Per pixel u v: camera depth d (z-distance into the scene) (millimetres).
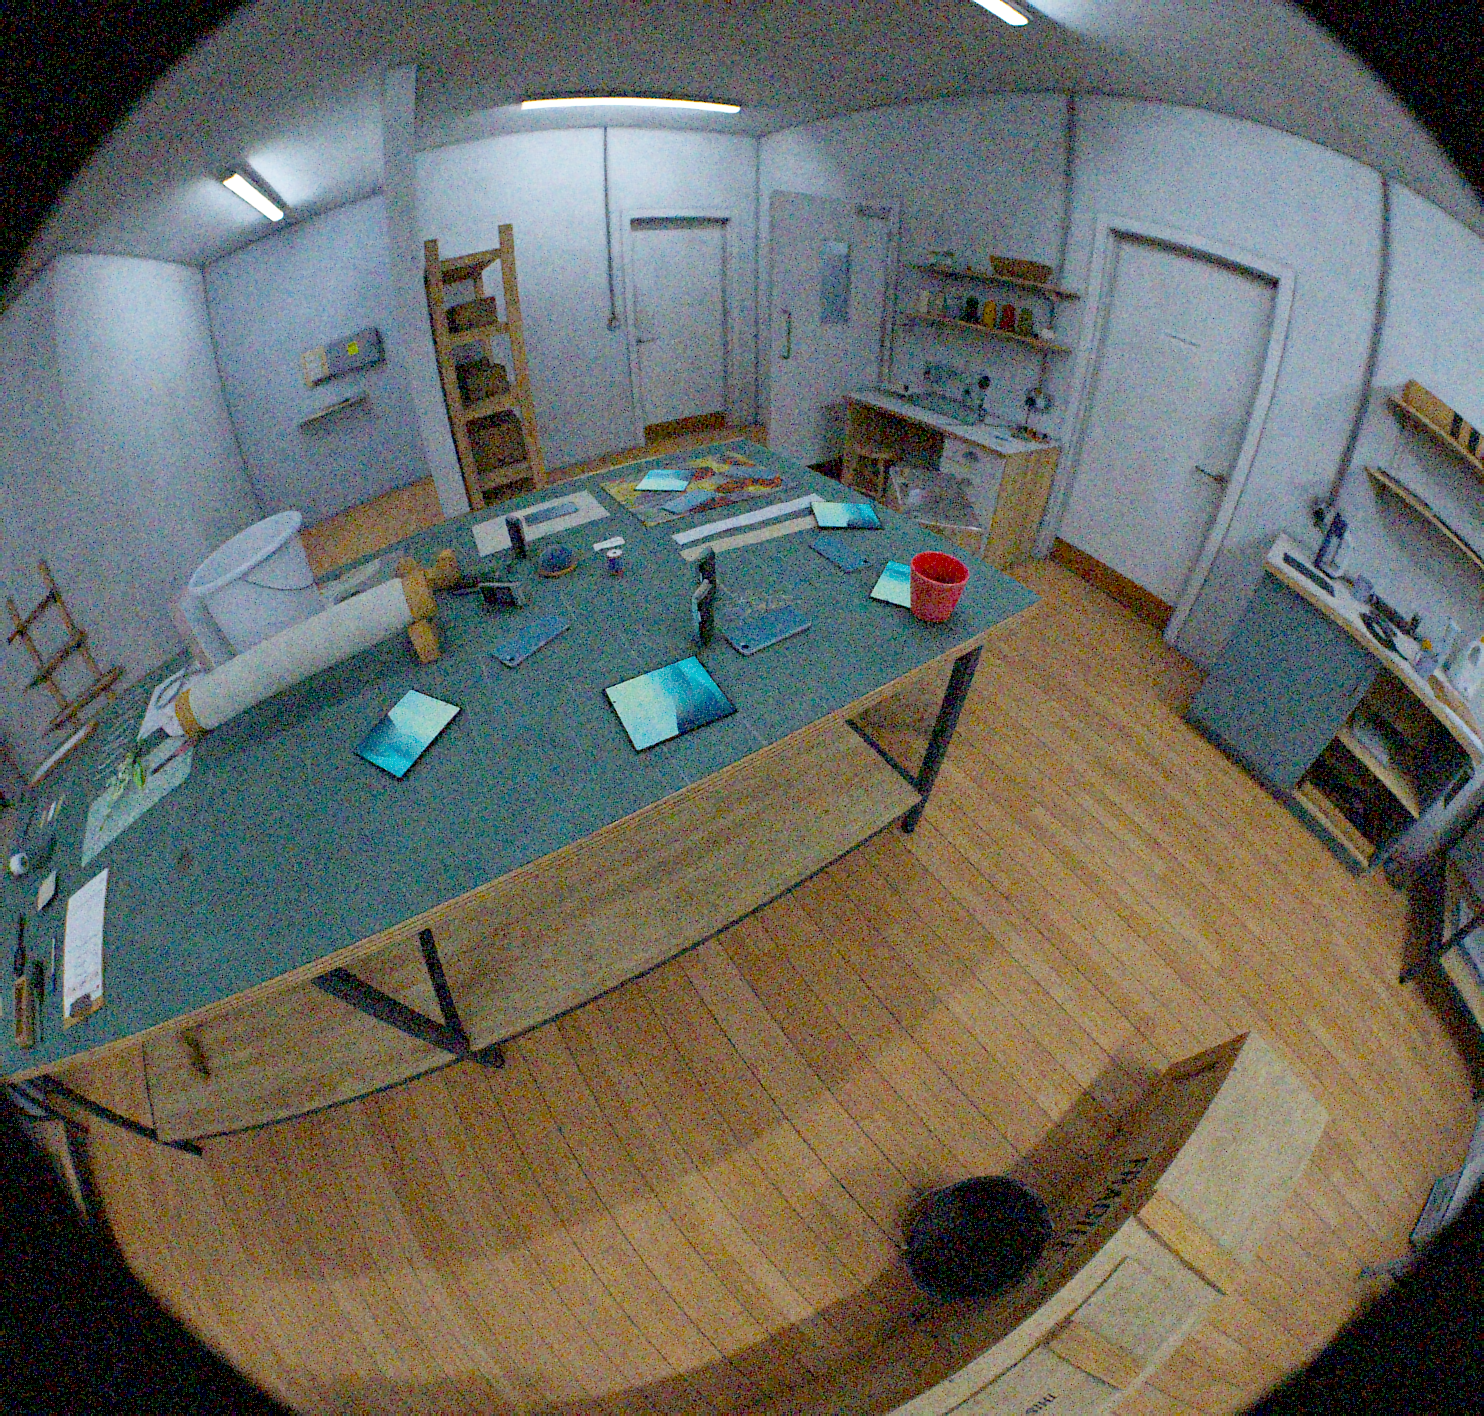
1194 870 1458
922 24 904
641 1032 1183
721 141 2808
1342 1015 882
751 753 726
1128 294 1800
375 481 3903
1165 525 2265
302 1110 679
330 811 612
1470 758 685
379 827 604
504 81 1218
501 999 1026
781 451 3351
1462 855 878
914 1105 1038
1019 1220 668
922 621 950
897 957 1346
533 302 3060
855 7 841
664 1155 944
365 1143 797
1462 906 691
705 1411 368
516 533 1067
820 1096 1069
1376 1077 618
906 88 1672
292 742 702
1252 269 1136
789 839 1390
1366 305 731
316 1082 750
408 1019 738
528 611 967
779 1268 726
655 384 4157
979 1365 314
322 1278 387
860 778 1539
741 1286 686
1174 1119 720
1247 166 788
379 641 801
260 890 497
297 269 2227
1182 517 2158
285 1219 488
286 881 517
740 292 3897
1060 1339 307
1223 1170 494
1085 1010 1172
